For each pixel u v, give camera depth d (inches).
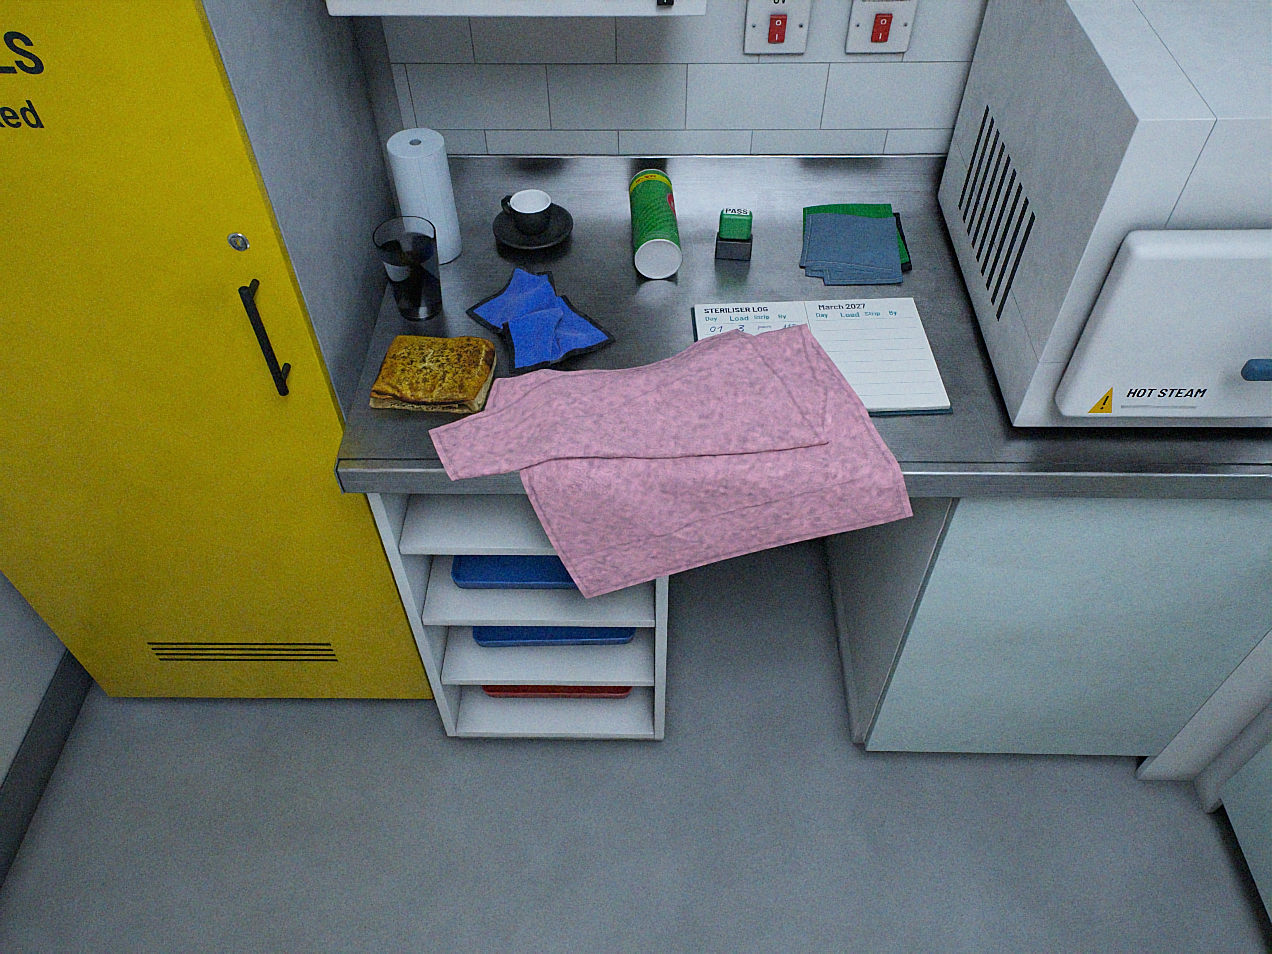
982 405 47.75
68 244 42.98
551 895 67.17
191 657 69.36
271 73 41.89
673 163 58.81
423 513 55.32
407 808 71.29
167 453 53.13
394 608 64.26
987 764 73.08
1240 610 55.37
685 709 76.22
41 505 56.70
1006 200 47.19
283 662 69.71
